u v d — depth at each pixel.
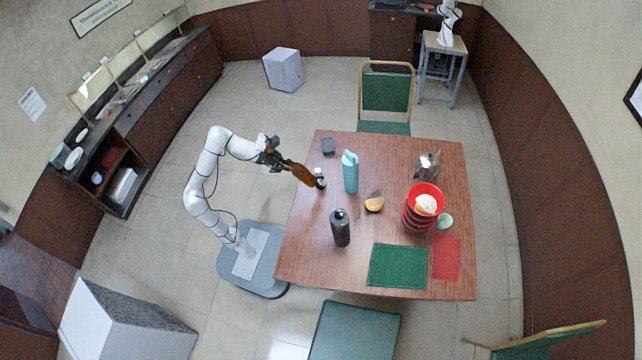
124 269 1.752
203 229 1.979
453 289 0.880
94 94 1.875
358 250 1.039
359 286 0.944
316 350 1.012
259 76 3.364
